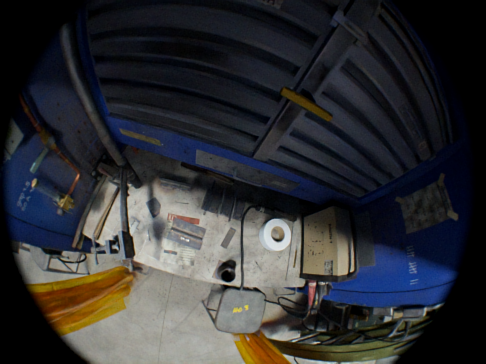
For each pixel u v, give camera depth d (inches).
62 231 10.37
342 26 4.27
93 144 15.39
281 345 28.28
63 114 7.91
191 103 12.73
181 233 20.83
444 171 7.18
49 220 7.93
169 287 40.07
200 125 15.29
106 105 12.73
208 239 22.12
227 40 8.23
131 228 18.40
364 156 14.14
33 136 4.29
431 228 8.20
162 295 37.60
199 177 26.99
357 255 15.66
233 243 23.09
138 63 8.86
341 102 10.79
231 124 14.60
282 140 15.20
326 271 17.68
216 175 26.34
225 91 11.25
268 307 46.07
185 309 37.60
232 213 23.41
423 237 9.19
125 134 16.89
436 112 4.72
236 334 36.91
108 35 5.94
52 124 6.70
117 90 10.98
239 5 5.53
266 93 12.16
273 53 7.92
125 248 10.10
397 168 13.41
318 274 18.94
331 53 6.22
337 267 16.14
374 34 3.73
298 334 40.83
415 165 11.45
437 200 8.11
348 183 19.79
